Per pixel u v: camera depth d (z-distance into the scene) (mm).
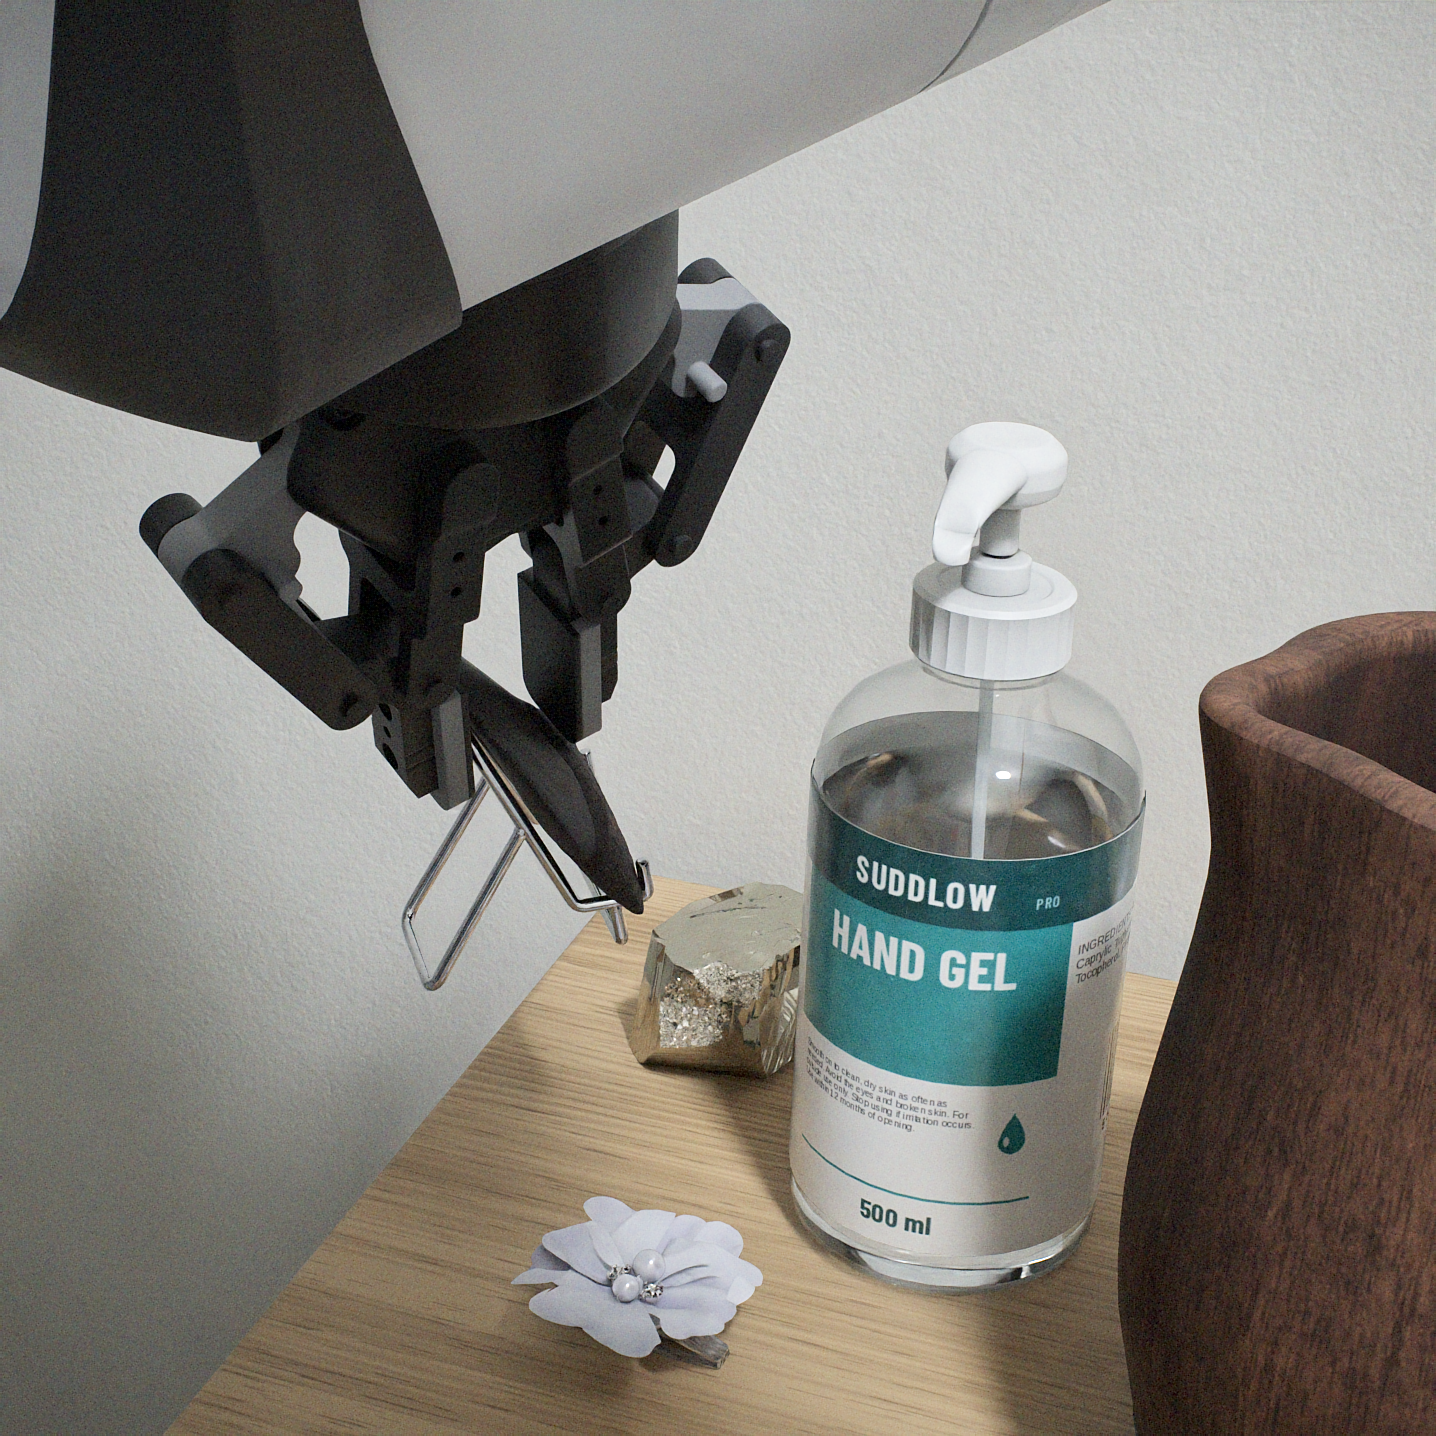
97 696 792
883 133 634
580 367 412
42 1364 924
